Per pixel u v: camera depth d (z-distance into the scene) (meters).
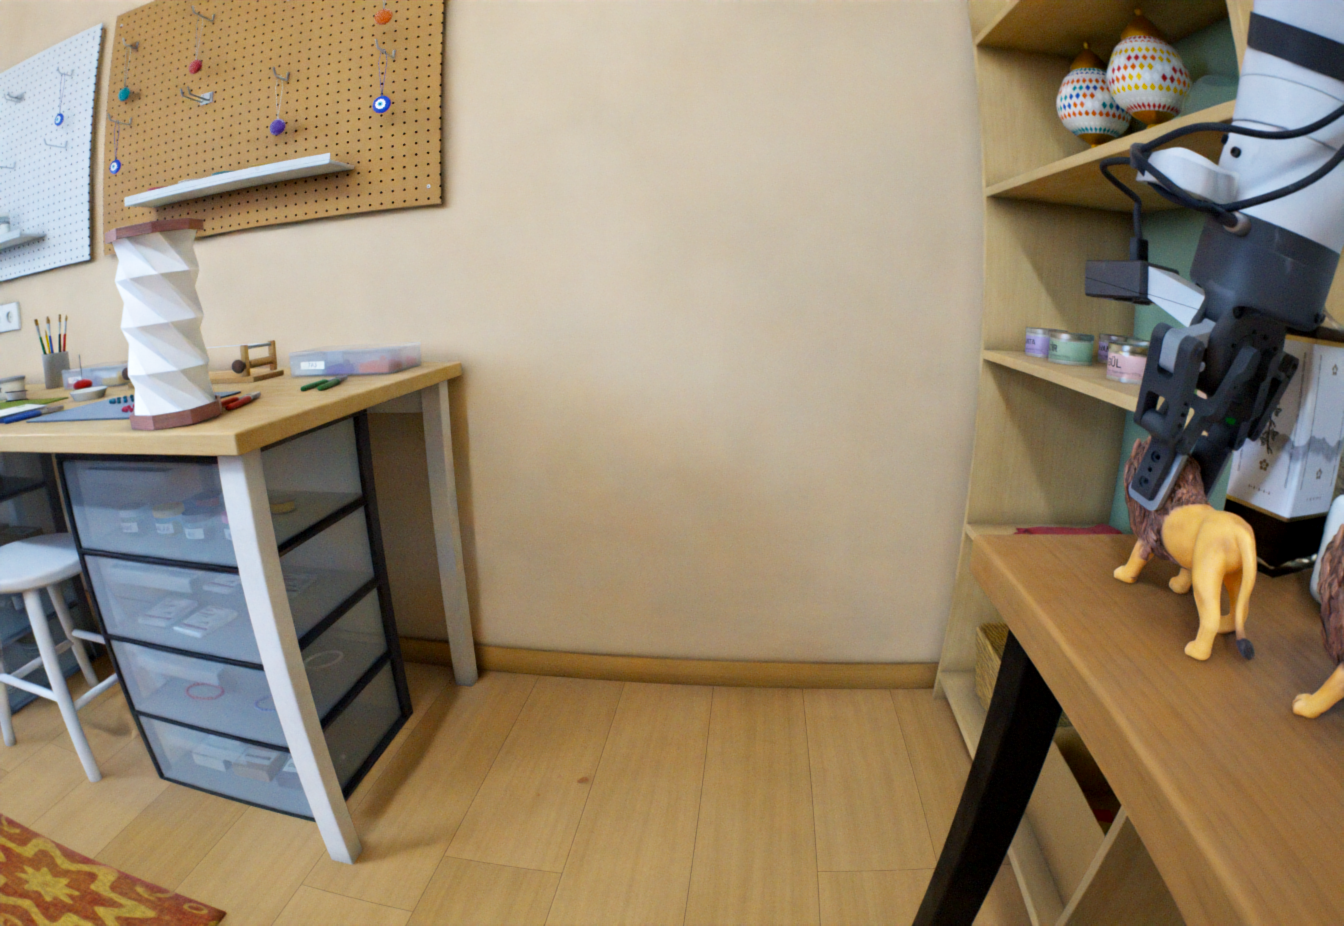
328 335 1.442
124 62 1.293
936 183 1.186
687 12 1.155
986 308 1.185
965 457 1.325
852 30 1.121
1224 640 0.270
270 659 0.852
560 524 1.486
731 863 0.991
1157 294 0.313
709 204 1.263
